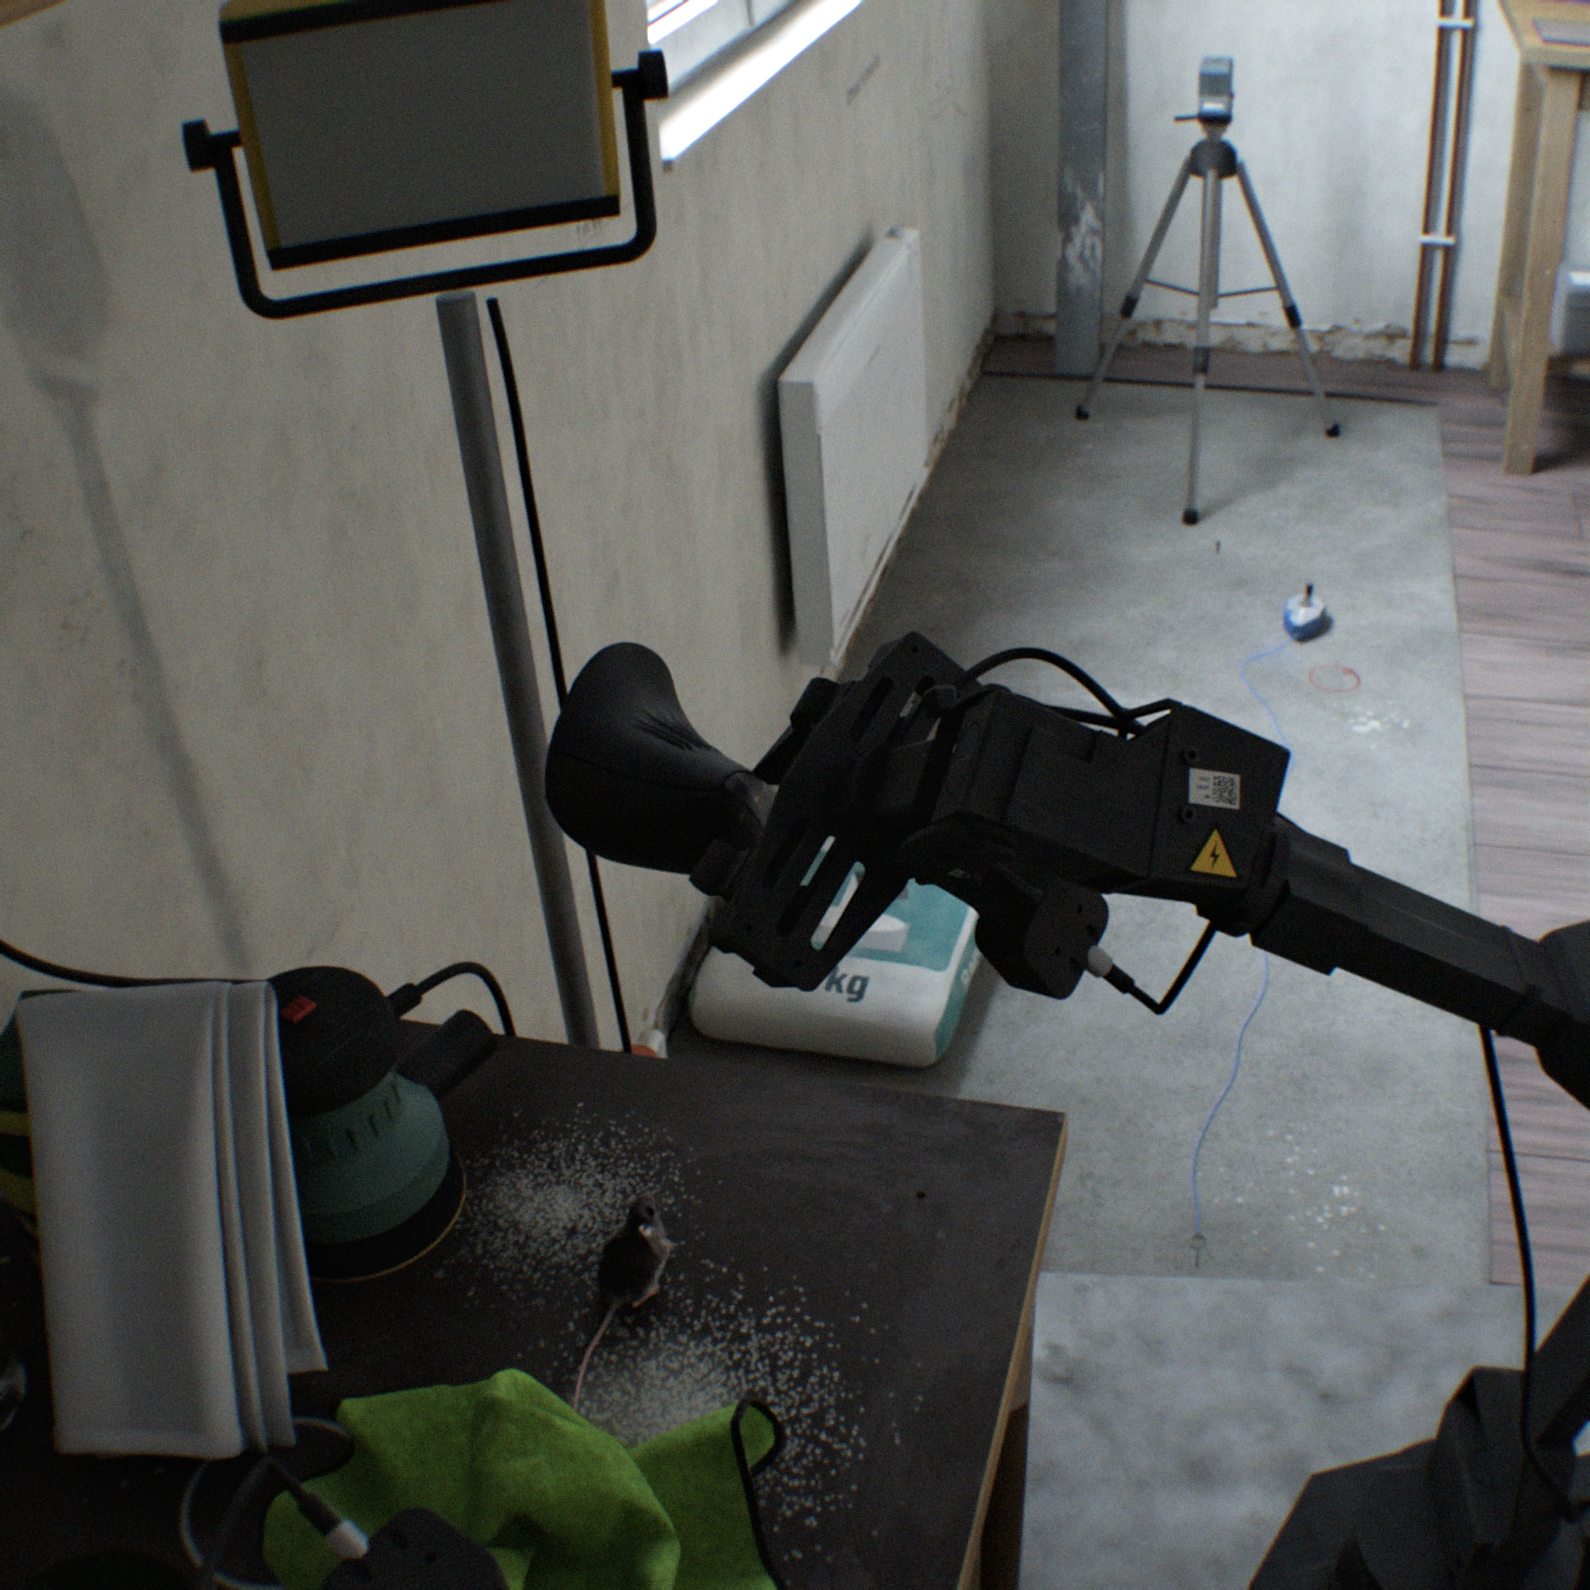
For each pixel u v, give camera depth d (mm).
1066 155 3724
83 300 1023
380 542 1428
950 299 3609
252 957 1300
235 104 888
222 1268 854
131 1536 827
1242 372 3925
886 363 2725
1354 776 2670
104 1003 867
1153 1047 2231
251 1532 828
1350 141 3679
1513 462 3439
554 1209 996
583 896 1953
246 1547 821
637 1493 795
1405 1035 2213
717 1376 896
